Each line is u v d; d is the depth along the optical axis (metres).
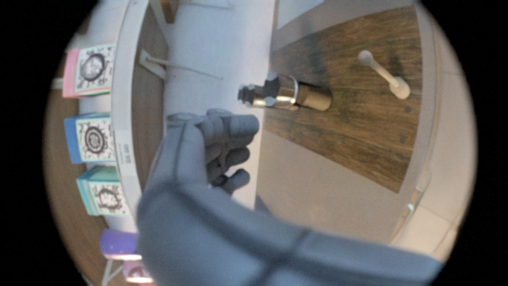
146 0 0.106
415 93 0.113
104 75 0.160
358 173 0.202
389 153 0.155
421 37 0.083
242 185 0.134
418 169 0.116
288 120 0.374
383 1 0.108
